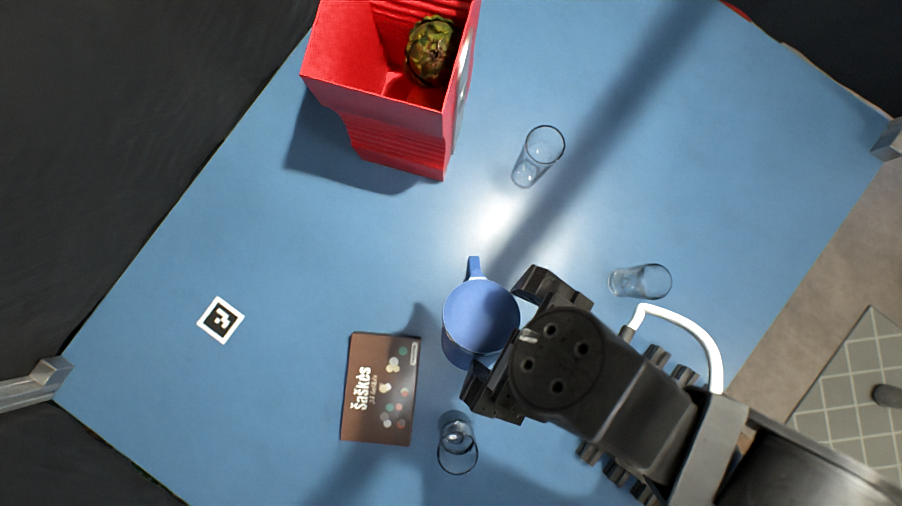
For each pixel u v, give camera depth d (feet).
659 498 0.657
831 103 2.434
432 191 2.412
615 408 0.516
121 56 1.631
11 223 1.678
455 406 2.364
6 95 1.393
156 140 2.041
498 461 2.352
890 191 5.459
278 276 2.392
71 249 1.998
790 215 2.408
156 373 2.370
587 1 2.457
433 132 1.639
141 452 2.352
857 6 2.074
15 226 1.699
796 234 2.404
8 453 1.966
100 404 2.363
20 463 1.973
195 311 2.384
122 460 2.327
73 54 1.492
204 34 1.908
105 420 2.359
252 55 2.225
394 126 1.775
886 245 5.431
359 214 2.407
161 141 2.071
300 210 2.407
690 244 2.401
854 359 5.353
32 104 1.476
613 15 2.454
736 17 2.454
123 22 1.565
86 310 2.350
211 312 2.383
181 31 1.803
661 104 2.433
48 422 2.230
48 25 1.372
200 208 2.407
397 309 2.385
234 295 2.388
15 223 1.692
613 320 2.383
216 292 2.388
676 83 2.438
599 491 2.345
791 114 2.431
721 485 0.672
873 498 0.480
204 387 2.367
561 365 0.609
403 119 1.587
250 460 2.351
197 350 2.375
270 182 2.414
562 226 2.405
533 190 2.413
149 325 2.380
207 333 2.379
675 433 0.622
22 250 1.782
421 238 2.401
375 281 2.391
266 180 2.414
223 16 1.921
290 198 2.410
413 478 2.348
